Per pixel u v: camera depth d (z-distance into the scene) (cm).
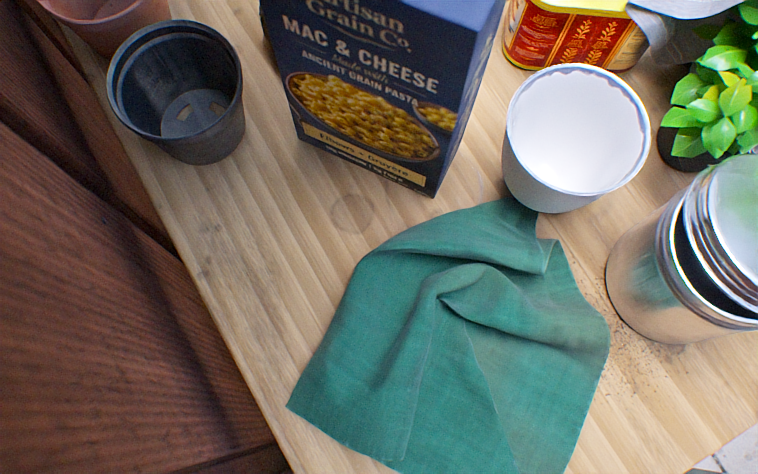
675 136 43.1
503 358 42.6
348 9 27.9
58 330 26.4
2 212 27.5
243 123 45.2
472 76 30.4
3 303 23.0
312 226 45.0
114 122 46.8
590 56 45.6
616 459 41.3
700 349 43.2
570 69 38.4
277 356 42.7
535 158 45.5
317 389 40.9
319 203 45.4
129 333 35.6
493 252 41.0
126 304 38.1
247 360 42.6
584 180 43.9
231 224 45.0
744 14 36.3
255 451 56.5
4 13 49.0
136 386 31.9
